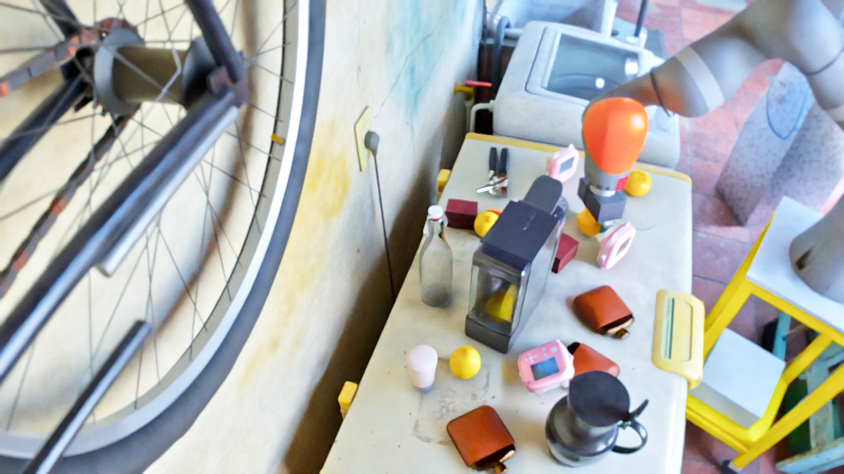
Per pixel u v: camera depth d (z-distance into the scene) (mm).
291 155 639
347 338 1306
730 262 2236
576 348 1035
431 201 1795
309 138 650
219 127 338
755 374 1579
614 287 1142
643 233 1225
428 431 998
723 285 2170
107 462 371
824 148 1948
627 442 939
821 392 1200
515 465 940
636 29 3103
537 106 1451
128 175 281
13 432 299
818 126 1851
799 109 1835
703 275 2211
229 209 703
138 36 384
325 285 1091
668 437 935
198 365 520
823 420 1586
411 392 1050
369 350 1517
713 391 1582
